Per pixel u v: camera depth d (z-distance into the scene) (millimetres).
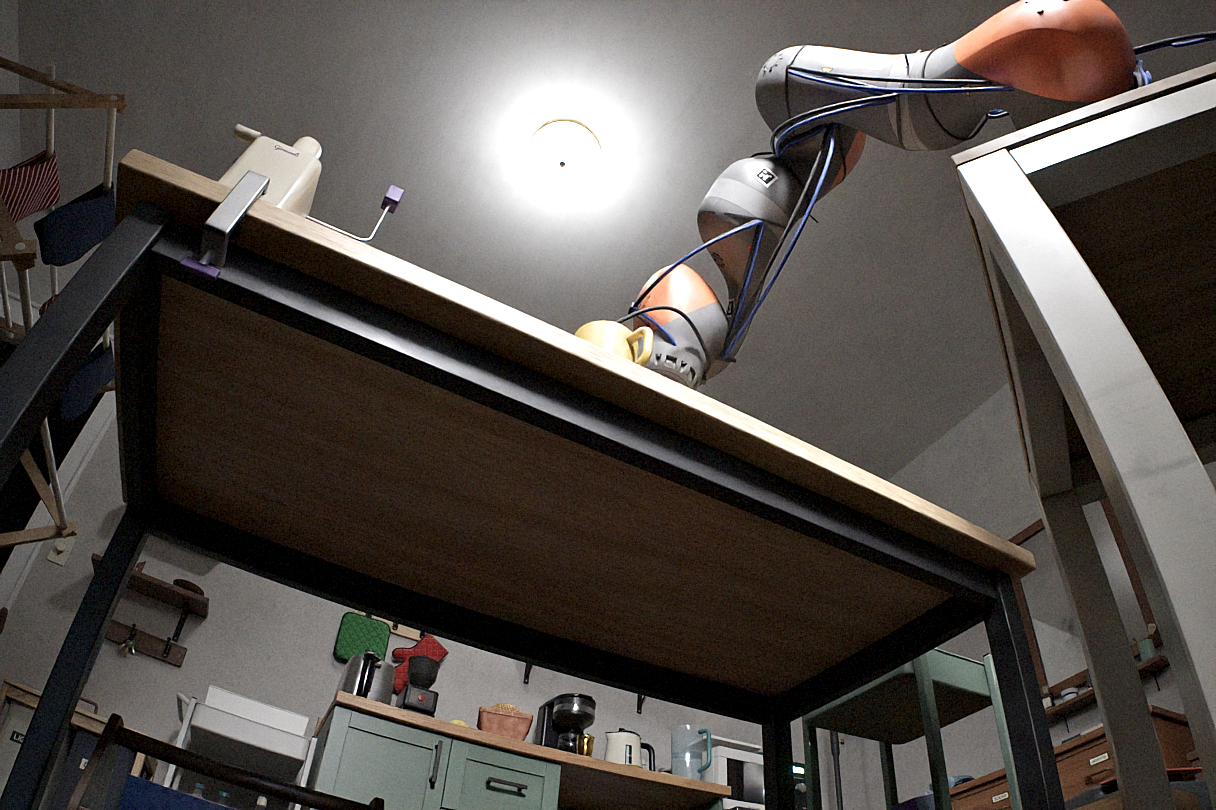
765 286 3019
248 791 2073
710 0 2160
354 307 656
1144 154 397
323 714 2351
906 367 3299
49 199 944
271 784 753
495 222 2853
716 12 2190
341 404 782
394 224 2871
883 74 887
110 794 1544
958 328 3104
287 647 2418
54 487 974
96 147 2553
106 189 932
